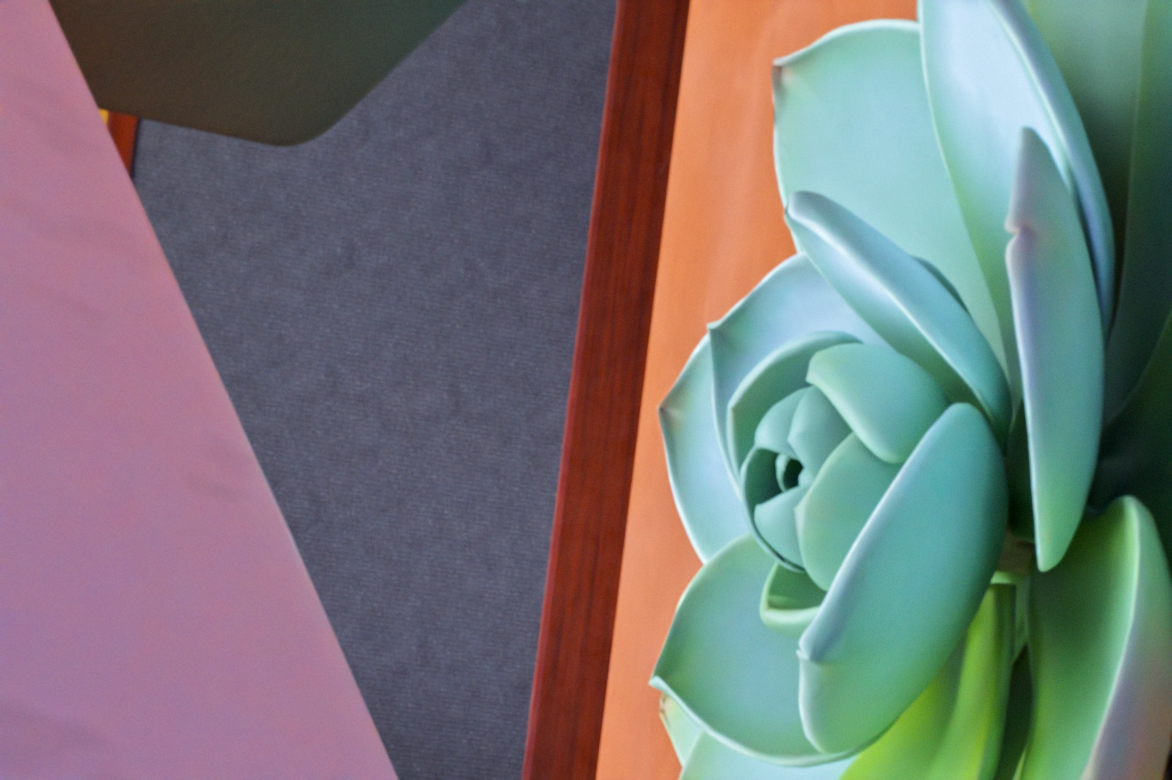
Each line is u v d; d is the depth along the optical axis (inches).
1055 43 8.43
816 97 8.98
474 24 160.83
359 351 158.30
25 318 2.97
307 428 157.29
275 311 156.93
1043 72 7.08
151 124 155.14
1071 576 7.53
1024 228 6.30
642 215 163.28
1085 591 7.38
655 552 23.07
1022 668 8.51
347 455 157.93
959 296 8.06
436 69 160.09
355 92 6.54
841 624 6.87
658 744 22.25
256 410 156.46
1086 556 7.41
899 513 6.96
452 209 160.14
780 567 8.14
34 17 3.45
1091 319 6.62
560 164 162.14
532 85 161.77
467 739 159.56
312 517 157.24
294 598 3.16
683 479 9.40
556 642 161.02
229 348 156.10
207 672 2.89
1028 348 6.34
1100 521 7.23
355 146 158.55
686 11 164.43
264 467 156.50
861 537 6.91
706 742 9.20
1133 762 5.96
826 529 7.49
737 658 8.29
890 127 8.72
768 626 7.91
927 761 7.90
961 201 8.27
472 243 160.44
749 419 8.21
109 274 3.21
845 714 7.18
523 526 160.89
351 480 157.96
